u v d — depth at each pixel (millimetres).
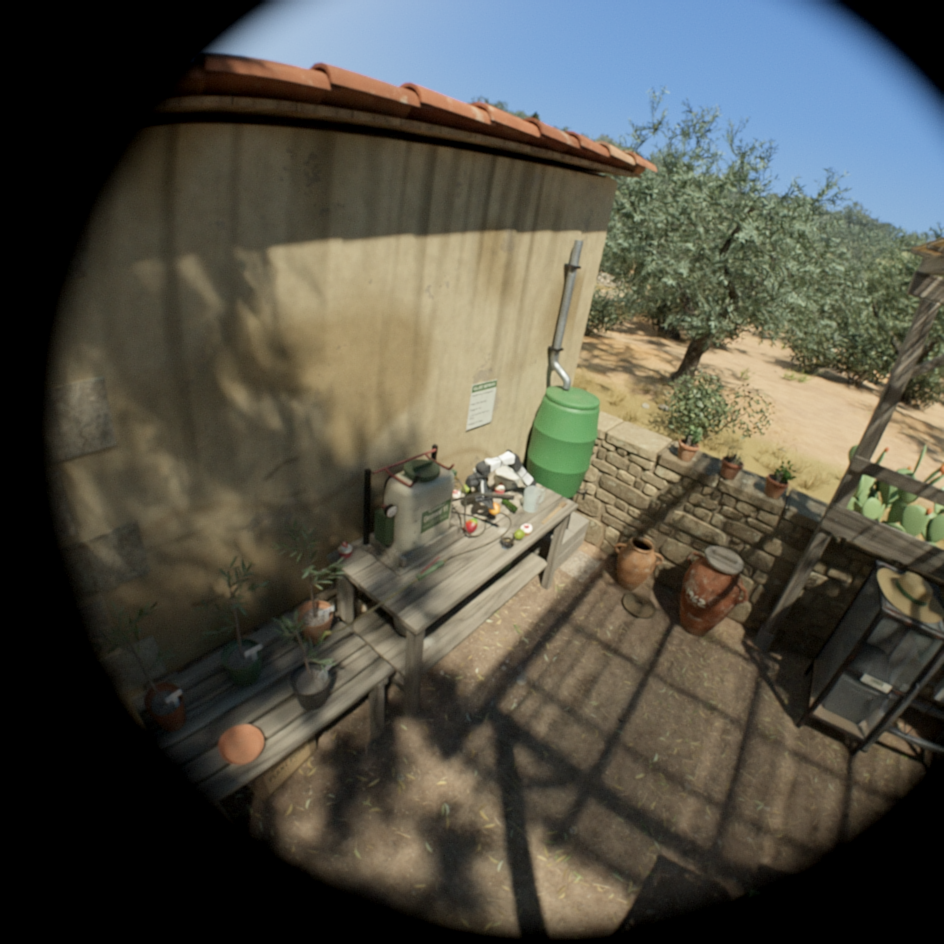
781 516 2948
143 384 1226
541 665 2652
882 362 12420
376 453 2195
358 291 1777
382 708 1966
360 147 1533
